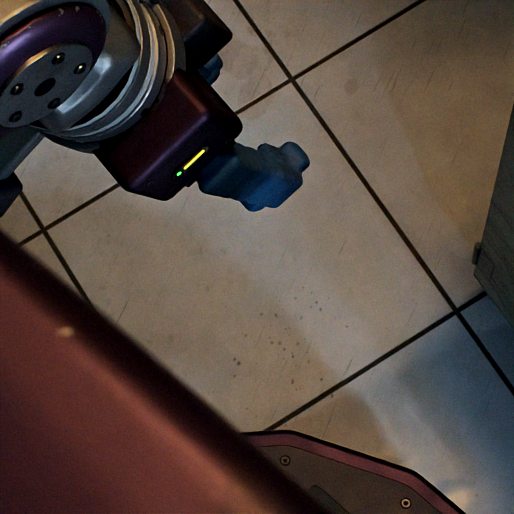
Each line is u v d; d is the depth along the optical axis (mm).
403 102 1424
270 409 1343
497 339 1344
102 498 102
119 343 107
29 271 110
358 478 1057
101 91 483
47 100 451
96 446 104
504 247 1112
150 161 524
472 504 1300
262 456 107
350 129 1421
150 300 1385
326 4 1465
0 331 107
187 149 530
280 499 102
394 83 1431
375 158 1409
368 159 1410
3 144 552
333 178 1407
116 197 1421
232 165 571
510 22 1440
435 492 1050
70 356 106
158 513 102
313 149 1418
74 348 106
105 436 104
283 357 1357
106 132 520
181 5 536
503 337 1344
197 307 1379
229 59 1456
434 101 1422
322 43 1452
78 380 105
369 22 1454
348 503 1052
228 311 1375
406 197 1394
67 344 106
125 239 1407
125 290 1391
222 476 102
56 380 105
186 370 1361
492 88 1421
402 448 1321
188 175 555
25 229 1419
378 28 1453
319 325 1363
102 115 501
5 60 419
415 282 1368
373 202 1396
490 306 1354
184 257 1396
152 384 106
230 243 1396
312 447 1068
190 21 534
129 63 482
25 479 103
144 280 1392
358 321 1361
